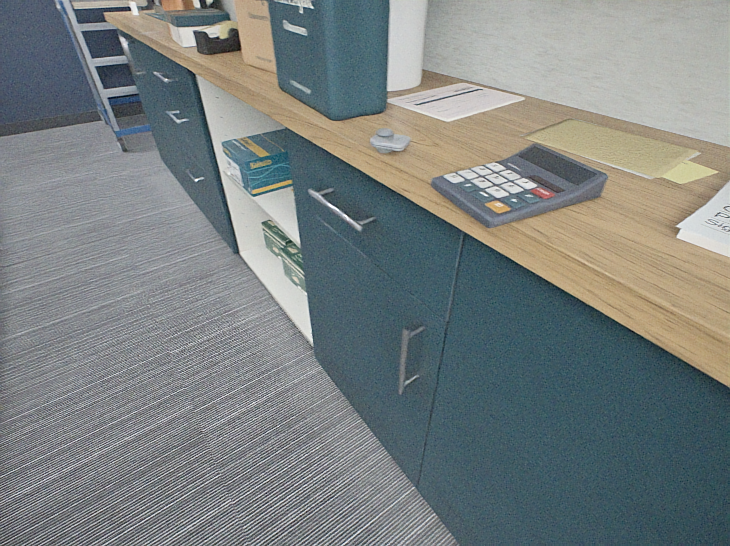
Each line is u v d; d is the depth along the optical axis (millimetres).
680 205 407
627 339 361
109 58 3045
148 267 1802
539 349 454
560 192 396
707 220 364
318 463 1095
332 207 665
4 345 1433
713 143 548
